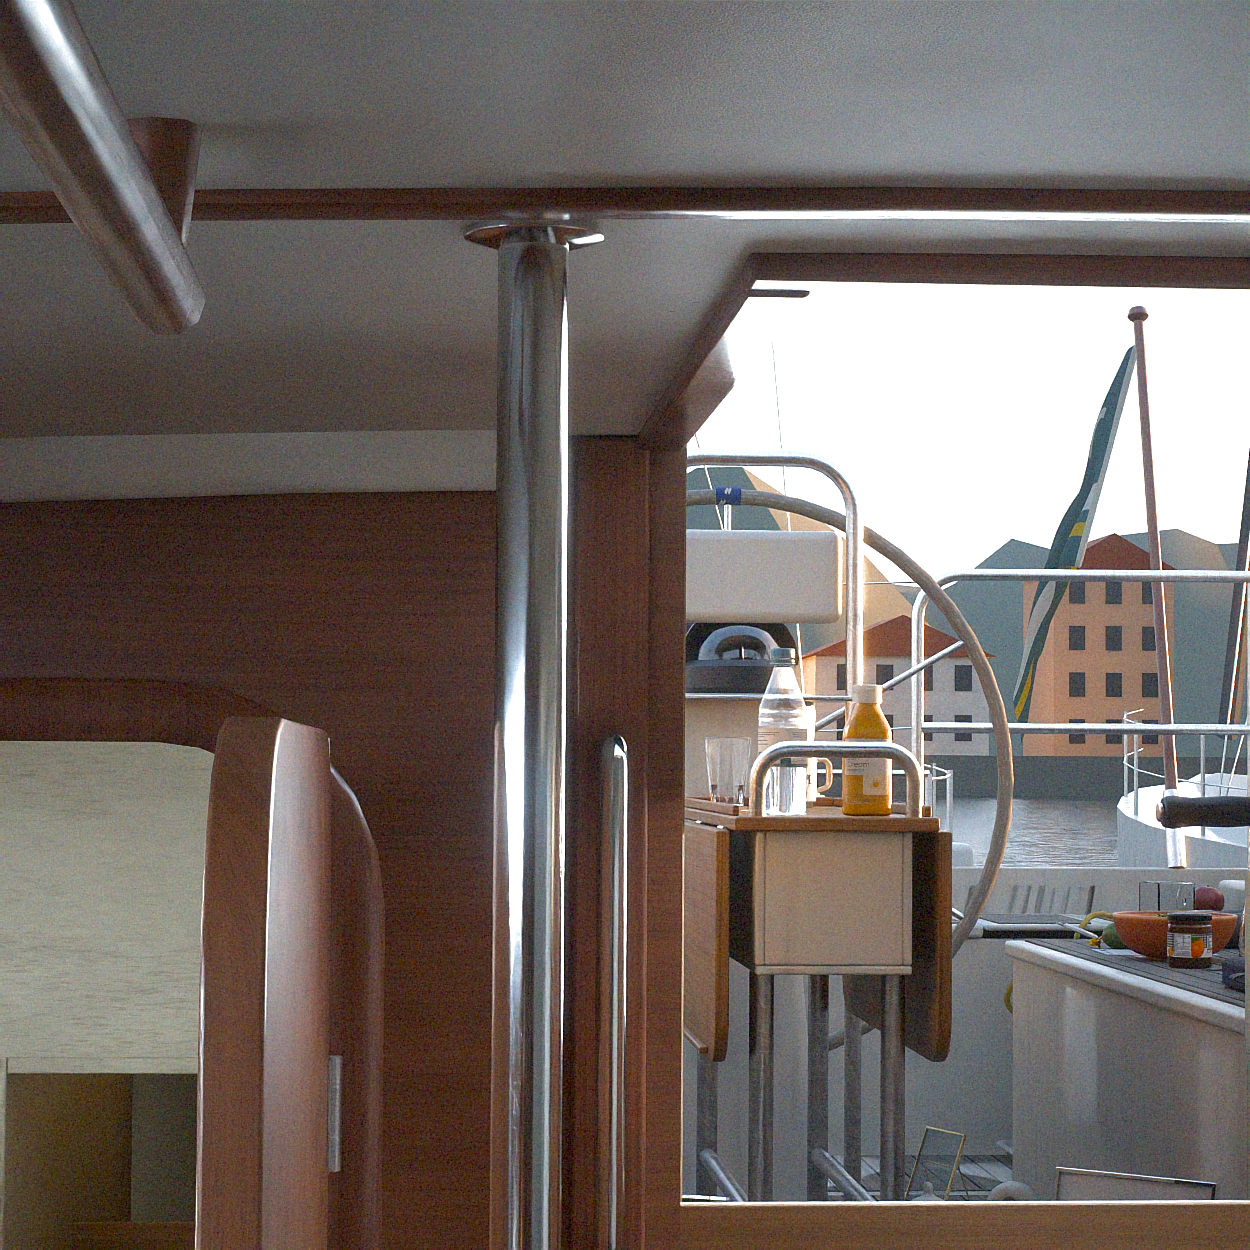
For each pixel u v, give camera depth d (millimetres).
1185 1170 3746
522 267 1272
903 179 1187
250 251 1325
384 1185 2046
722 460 4584
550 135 1096
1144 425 6038
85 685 2036
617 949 1998
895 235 1312
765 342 1537
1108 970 4182
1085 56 985
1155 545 5955
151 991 3324
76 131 777
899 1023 3647
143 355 1641
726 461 4586
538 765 1262
